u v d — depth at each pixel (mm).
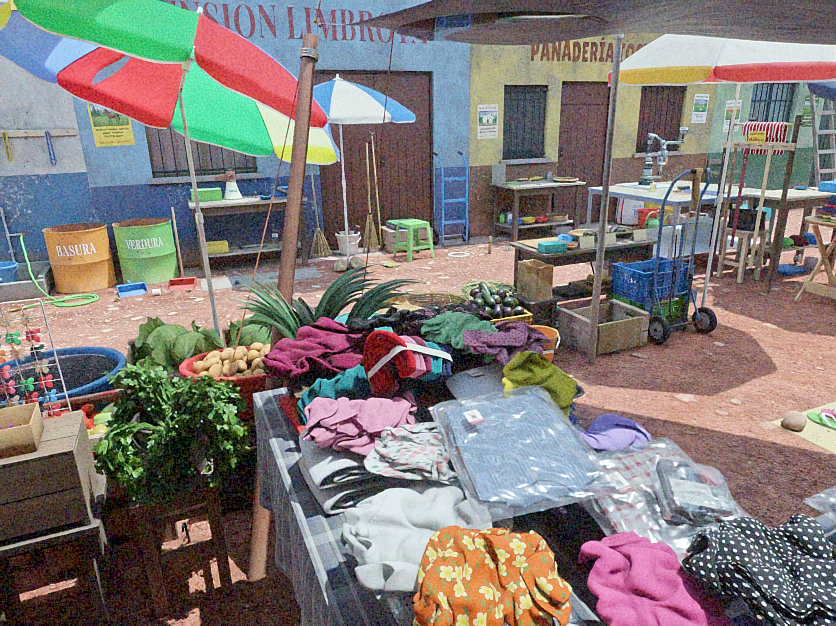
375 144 7034
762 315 4648
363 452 1256
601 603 823
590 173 8444
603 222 3492
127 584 2057
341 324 1826
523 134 7815
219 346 2803
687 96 8673
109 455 1709
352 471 1260
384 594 892
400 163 7231
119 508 2139
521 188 7182
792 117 9740
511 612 806
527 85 7632
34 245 5844
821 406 3194
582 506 1102
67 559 2109
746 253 5430
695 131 8928
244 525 2345
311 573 1127
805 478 2575
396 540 973
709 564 814
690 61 3283
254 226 6664
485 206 7812
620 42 3186
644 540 937
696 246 6040
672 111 8668
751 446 2830
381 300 2221
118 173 5963
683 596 821
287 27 6210
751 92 9164
